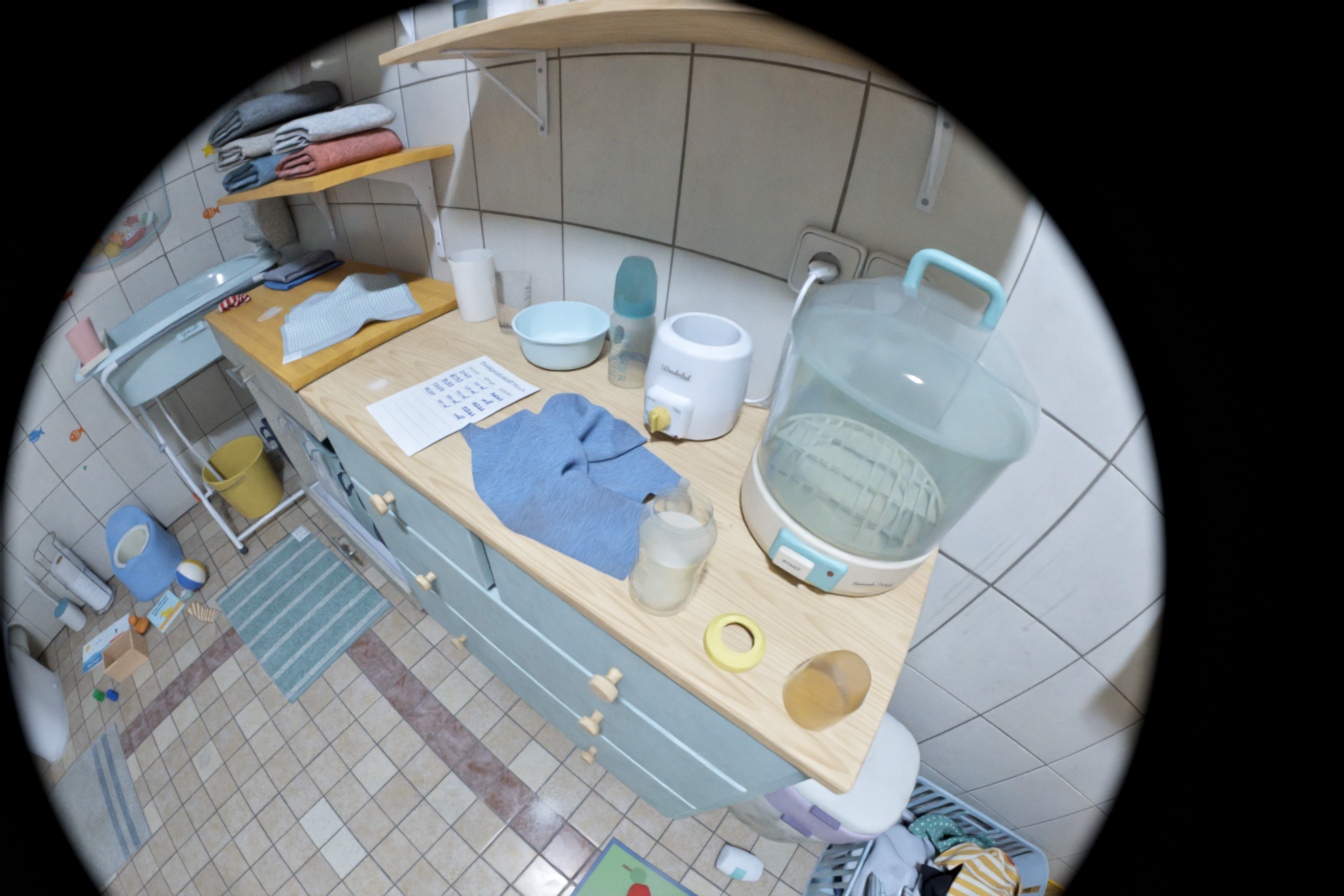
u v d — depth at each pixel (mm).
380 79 537
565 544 444
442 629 1318
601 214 547
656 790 764
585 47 361
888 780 633
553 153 513
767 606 403
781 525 390
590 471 498
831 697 349
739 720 347
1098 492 323
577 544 444
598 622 408
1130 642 350
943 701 685
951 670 635
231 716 1129
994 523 453
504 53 391
